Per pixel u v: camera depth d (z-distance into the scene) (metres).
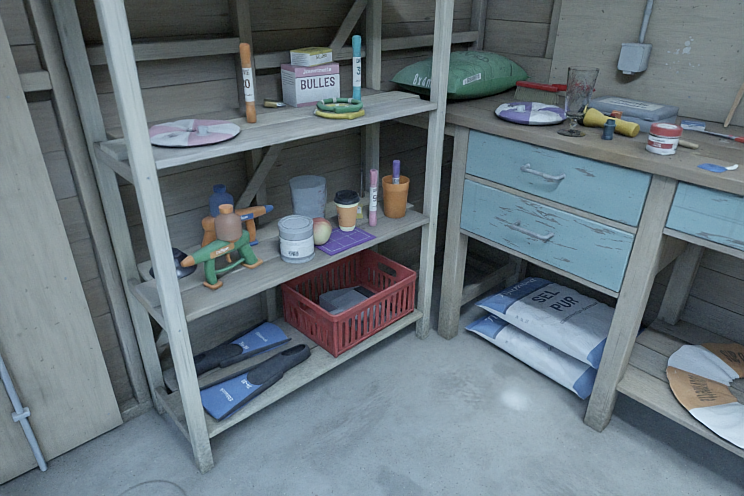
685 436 1.566
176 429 1.568
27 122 1.123
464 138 1.607
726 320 1.749
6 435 1.333
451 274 1.839
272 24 1.501
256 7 1.450
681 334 1.708
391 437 1.550
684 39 1.531
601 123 1.425
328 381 1.762
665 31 1.561
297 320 1.776
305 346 1.655
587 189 1.353
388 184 1.653
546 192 1.446
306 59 1.427
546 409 1.658
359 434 1.558
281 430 1.569
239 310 1.795
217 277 1.364
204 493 1.374
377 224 1.670
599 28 1.699
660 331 1.721
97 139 1.211
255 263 1.415
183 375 1.259
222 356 1.622
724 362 1.552
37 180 1.175
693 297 1.806
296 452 1.497
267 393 1.527
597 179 1.324
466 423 1.602
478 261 2.443
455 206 1.723
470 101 1.763
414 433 1.564
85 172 1.255
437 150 1.620
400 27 1.836
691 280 1.685
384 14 1.767
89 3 1.178
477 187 1.624
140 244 1.464
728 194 1.117
